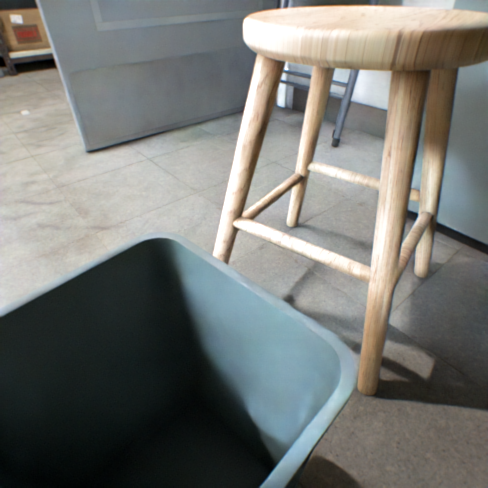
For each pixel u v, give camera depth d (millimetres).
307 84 1432
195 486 407
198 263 311
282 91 1536
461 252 748
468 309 622
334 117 1386
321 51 306
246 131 445
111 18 1034
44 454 334
